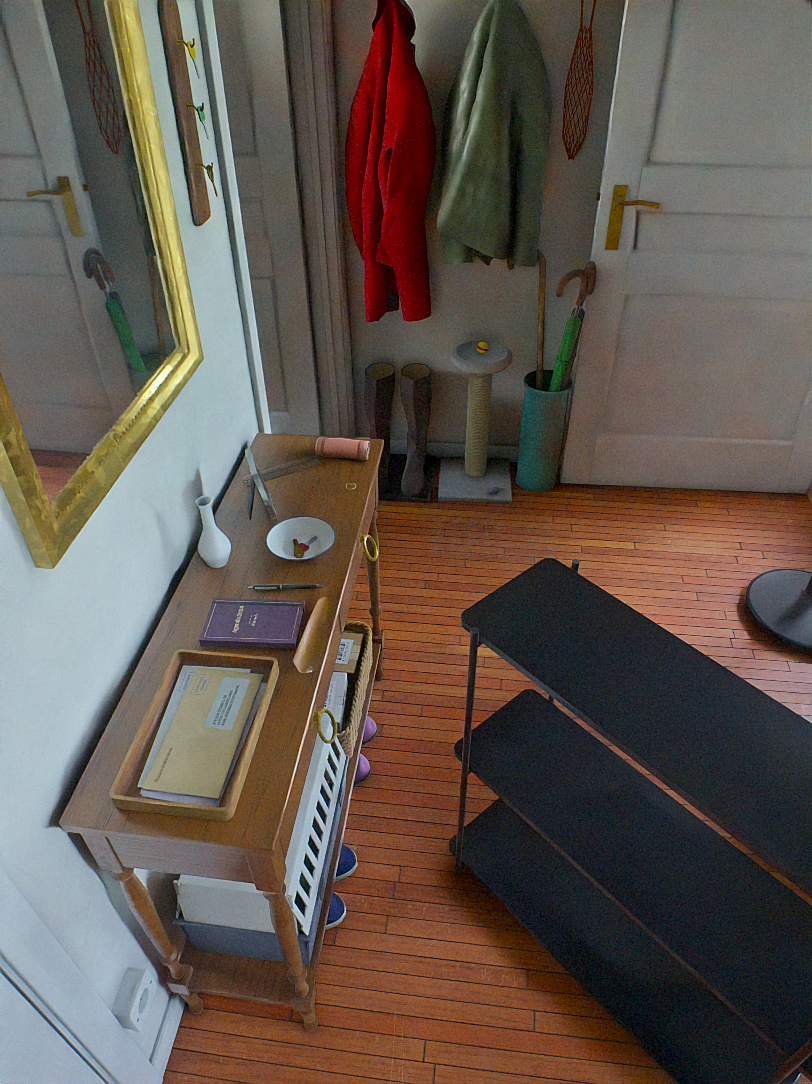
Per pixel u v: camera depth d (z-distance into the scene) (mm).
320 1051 1477
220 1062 1463
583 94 2231
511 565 2594
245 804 1022
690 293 2432
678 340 2541
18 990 971
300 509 1531
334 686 1816
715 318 2481
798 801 1001
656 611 2414
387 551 2660
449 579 2544
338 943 1639
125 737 1108
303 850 1380
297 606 1295
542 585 1335
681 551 2639
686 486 2909
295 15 2128
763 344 2521
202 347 1444
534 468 2851
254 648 1242
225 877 1088
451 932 1655
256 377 1745
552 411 2690
